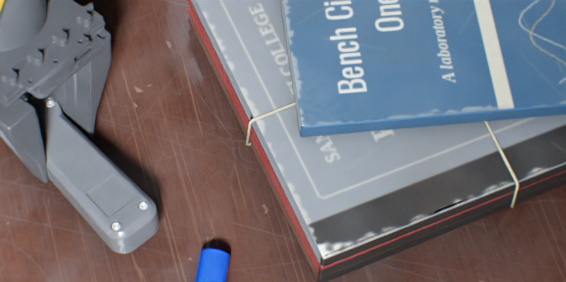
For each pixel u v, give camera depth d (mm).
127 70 886
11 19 746
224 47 853
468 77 837
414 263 833
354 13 854
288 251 832
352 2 858
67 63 772
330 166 818
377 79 832
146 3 912
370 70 835
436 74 837
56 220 833
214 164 857
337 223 800
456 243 841
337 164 819
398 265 832
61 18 781
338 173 816
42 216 833
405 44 846
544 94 834
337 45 842
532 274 835
